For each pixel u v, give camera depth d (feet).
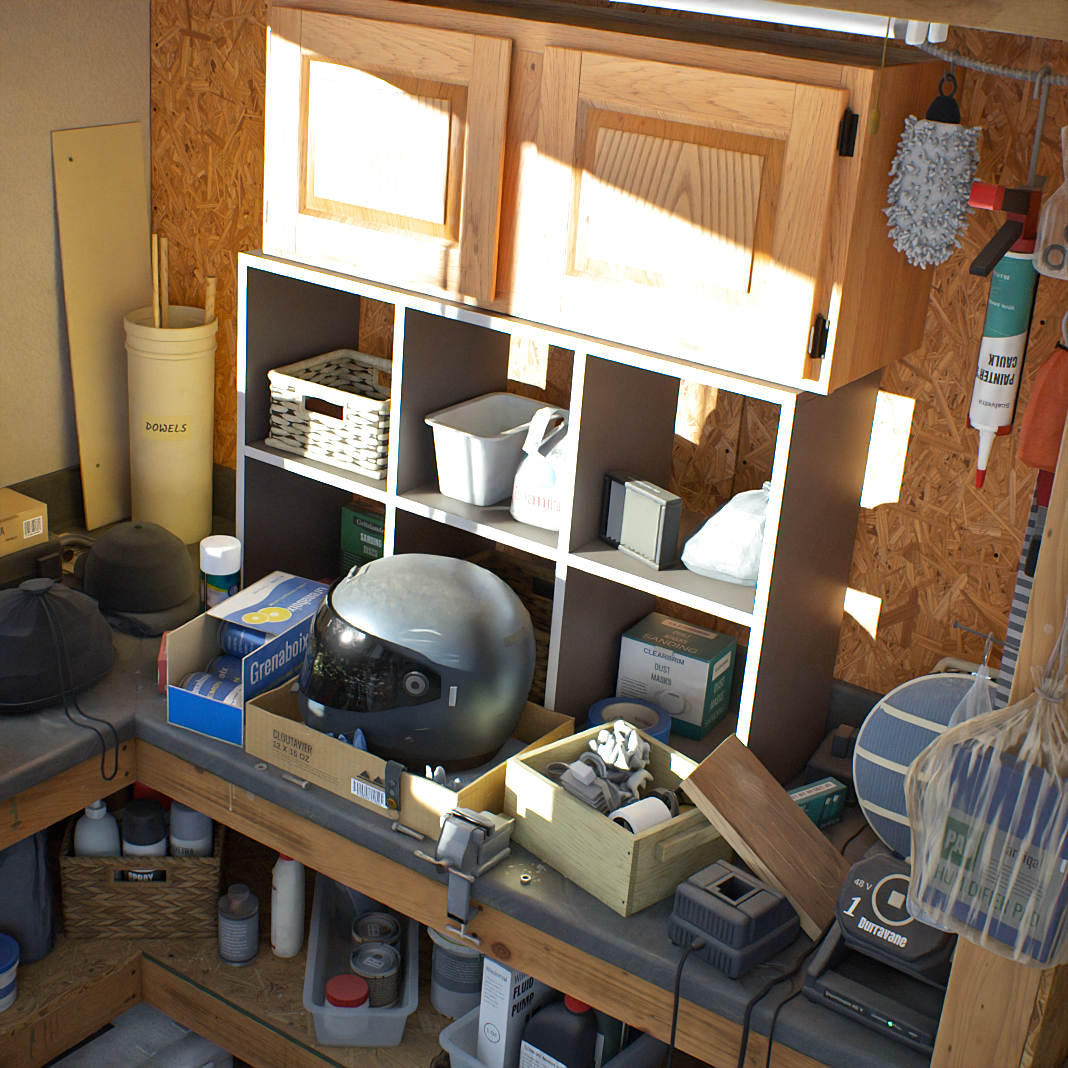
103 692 7.968
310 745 7.298
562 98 6.721
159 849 8.382
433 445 7.984
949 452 7.329
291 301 8.328
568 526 7.303
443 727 7.110
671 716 7.893
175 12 9.243
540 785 6.828
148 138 9.611
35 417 9.489
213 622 7.893
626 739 7.173
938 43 6.853
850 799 7.481
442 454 7.782
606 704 7.802
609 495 7.435
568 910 6.604
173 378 9.259
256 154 9.186
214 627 7.911
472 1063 7.801
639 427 7.579
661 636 7.908
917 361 7.298
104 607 8.606
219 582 8.188
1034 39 6.625
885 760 6.888
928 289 7.142
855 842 7.232
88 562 8.673
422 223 7.331
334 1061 7.753
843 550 7.406
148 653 8.382
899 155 6.219
